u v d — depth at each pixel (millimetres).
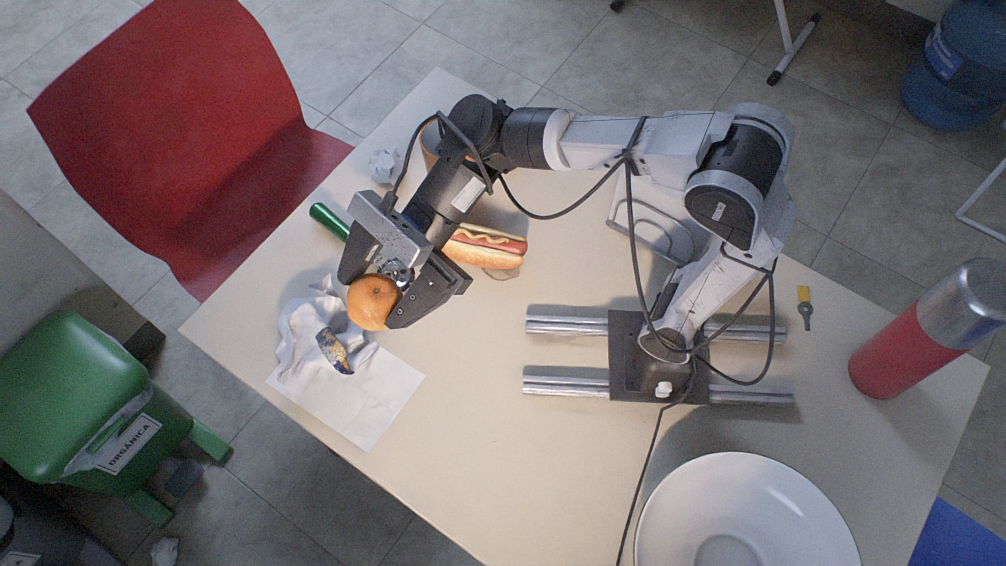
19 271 1329
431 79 1198
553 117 643
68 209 1967
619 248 1050
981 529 1130
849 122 2082
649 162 588
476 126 681
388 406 945
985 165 2011
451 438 925
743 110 577
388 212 680
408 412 941
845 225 1926
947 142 2047
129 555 1564
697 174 563
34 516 1365
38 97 1075
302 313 945
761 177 553
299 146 1487
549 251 1048
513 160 680
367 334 991
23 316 1392
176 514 1602
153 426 1483
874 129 2070
